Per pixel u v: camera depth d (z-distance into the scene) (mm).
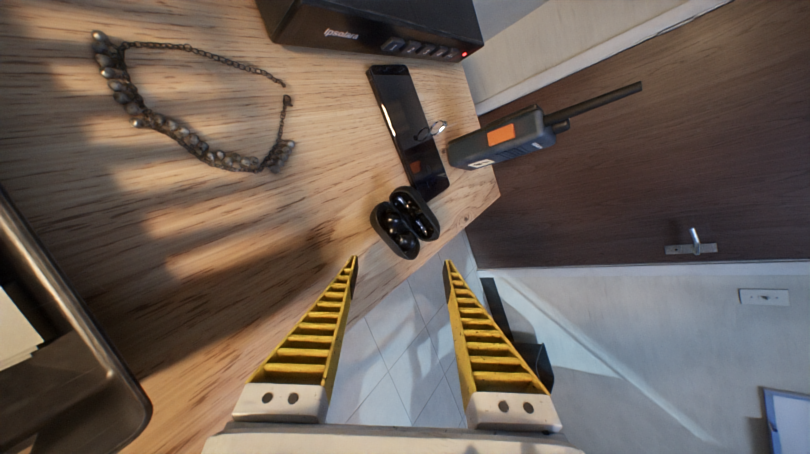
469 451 102
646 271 1273
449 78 397
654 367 1428
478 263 1833
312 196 211
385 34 244
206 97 168
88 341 119
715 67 943
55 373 112
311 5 174
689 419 1427
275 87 201
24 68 119
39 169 119
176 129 155
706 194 1072
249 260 173
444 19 301
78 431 95
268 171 189
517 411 120
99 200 130
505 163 1476
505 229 1623
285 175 197
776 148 934
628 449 1704
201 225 157
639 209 1212
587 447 1885
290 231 195
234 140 176
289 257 192
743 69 912
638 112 1095
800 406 1143
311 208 209
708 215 1092
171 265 145
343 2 193
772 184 969
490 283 1831
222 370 156
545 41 1180
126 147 139
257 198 181
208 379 151
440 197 340
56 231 120
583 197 1321
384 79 278
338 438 103
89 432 92
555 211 1420
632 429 1636
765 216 1006
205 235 158
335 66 244
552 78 1205
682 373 1362
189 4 168
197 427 145
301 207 203
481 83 1393
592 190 1288
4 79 115
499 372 134
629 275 1320
